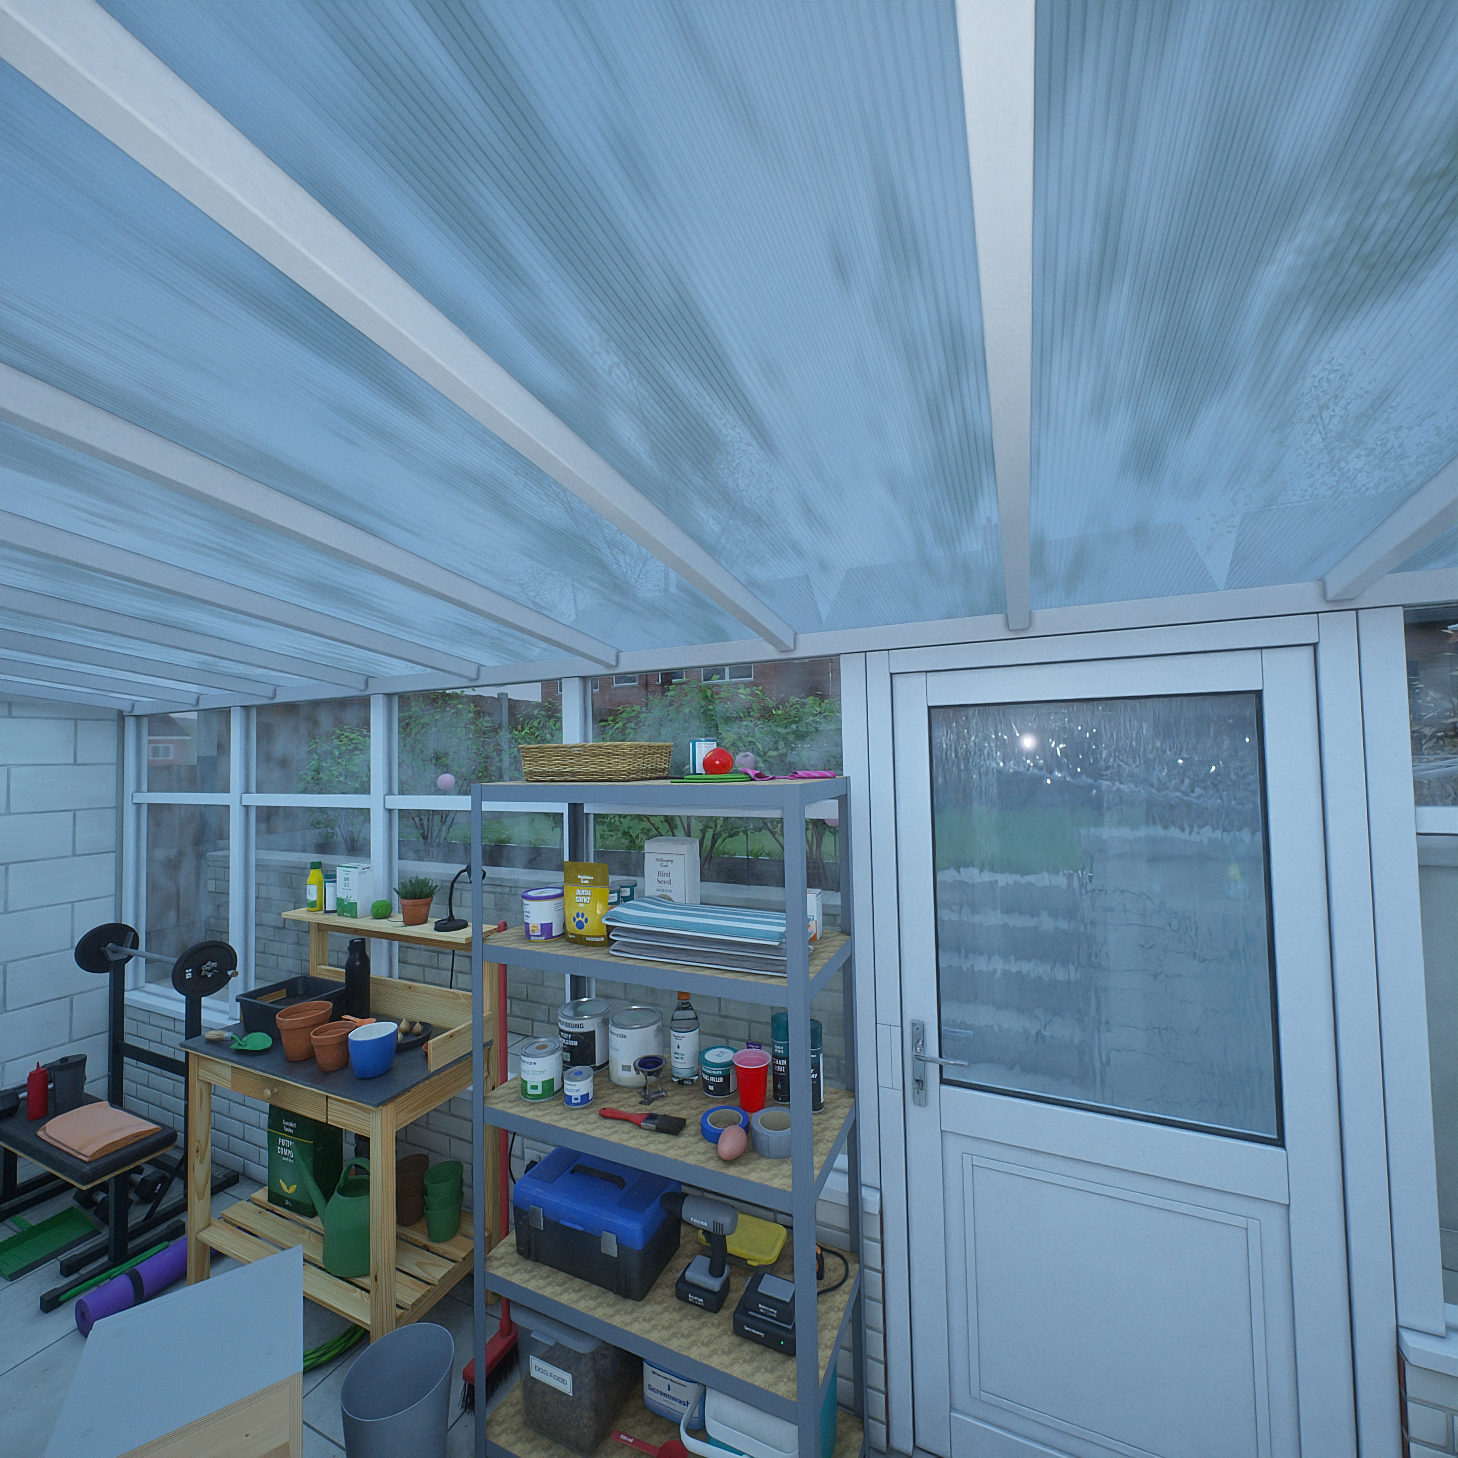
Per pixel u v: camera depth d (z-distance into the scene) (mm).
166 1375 1221
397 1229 2095
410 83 496
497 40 480
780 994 1291
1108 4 436
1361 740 1276
